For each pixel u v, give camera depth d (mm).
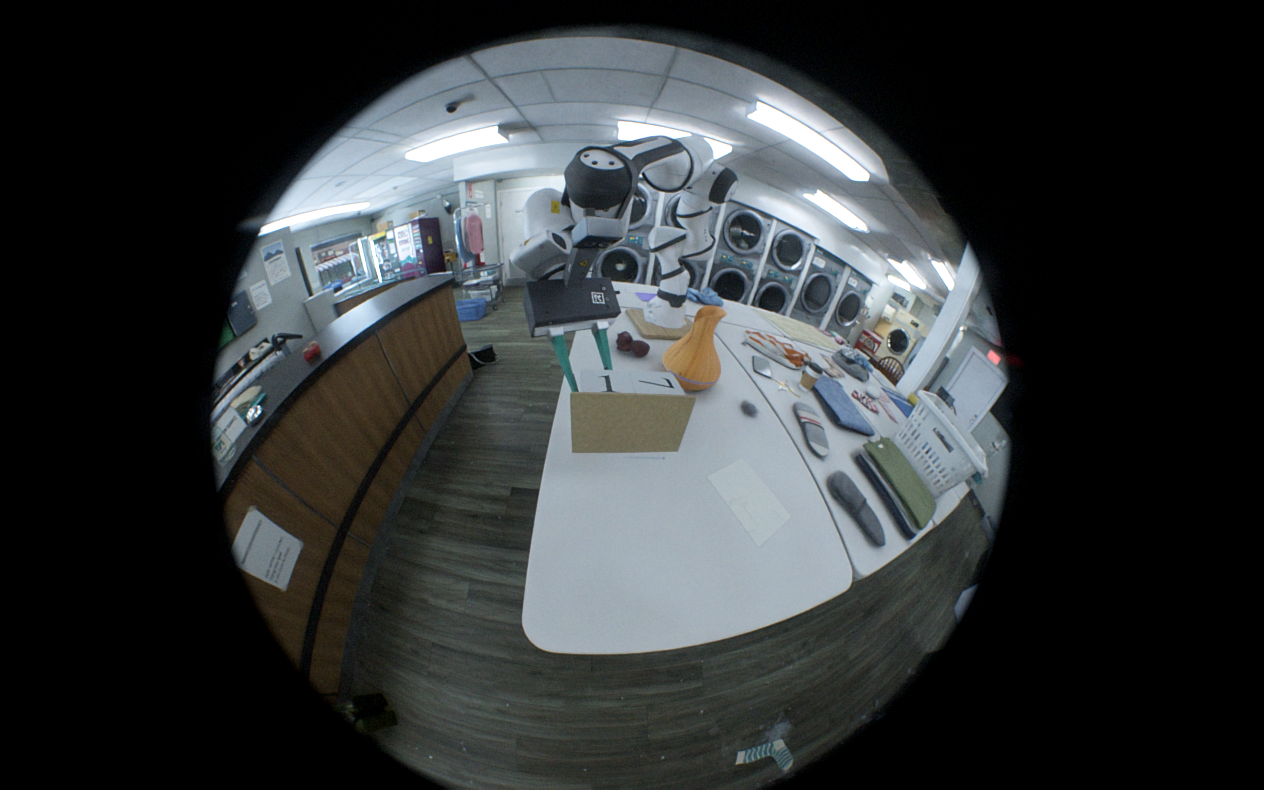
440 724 349
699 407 577
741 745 360
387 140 662
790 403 647
